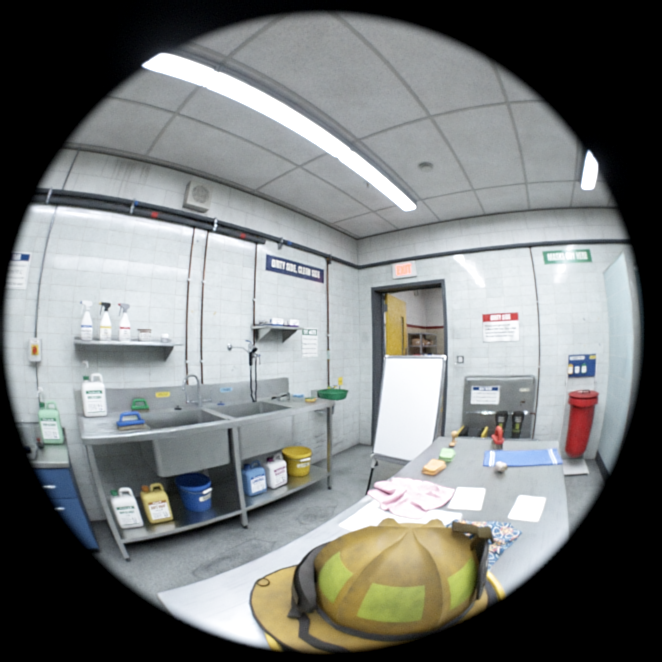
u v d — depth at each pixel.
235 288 2.568
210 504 1.736
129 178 1.691
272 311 2.901
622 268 1.331
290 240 3.117
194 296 2.247
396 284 3.721
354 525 0.677
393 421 2.401
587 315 2.118
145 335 1.728
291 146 1.949
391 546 0.277
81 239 1.442
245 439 1.904
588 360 2.078
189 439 1.575
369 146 1.942
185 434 1.514
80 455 1.352
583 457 1.943
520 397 2.606
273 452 2.811
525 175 1.892
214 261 2.395
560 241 2.271
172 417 1.888
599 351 1.994
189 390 2.152
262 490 2.075
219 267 2.436
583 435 1.787
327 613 0.251
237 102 1.359
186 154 1.850
